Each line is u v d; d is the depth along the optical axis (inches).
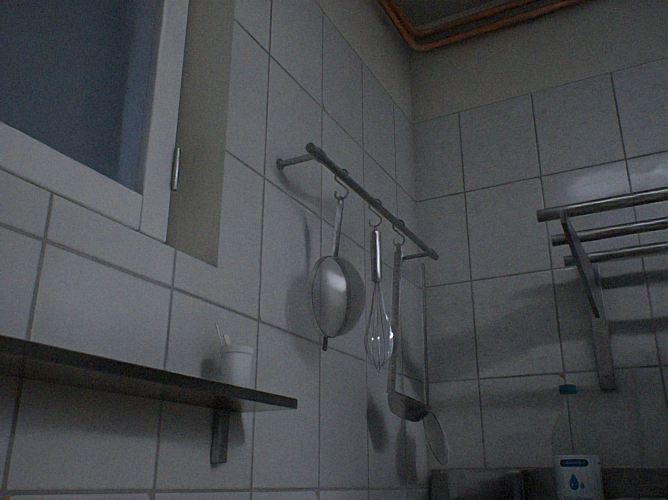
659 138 60.58
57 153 31.45
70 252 27.94
